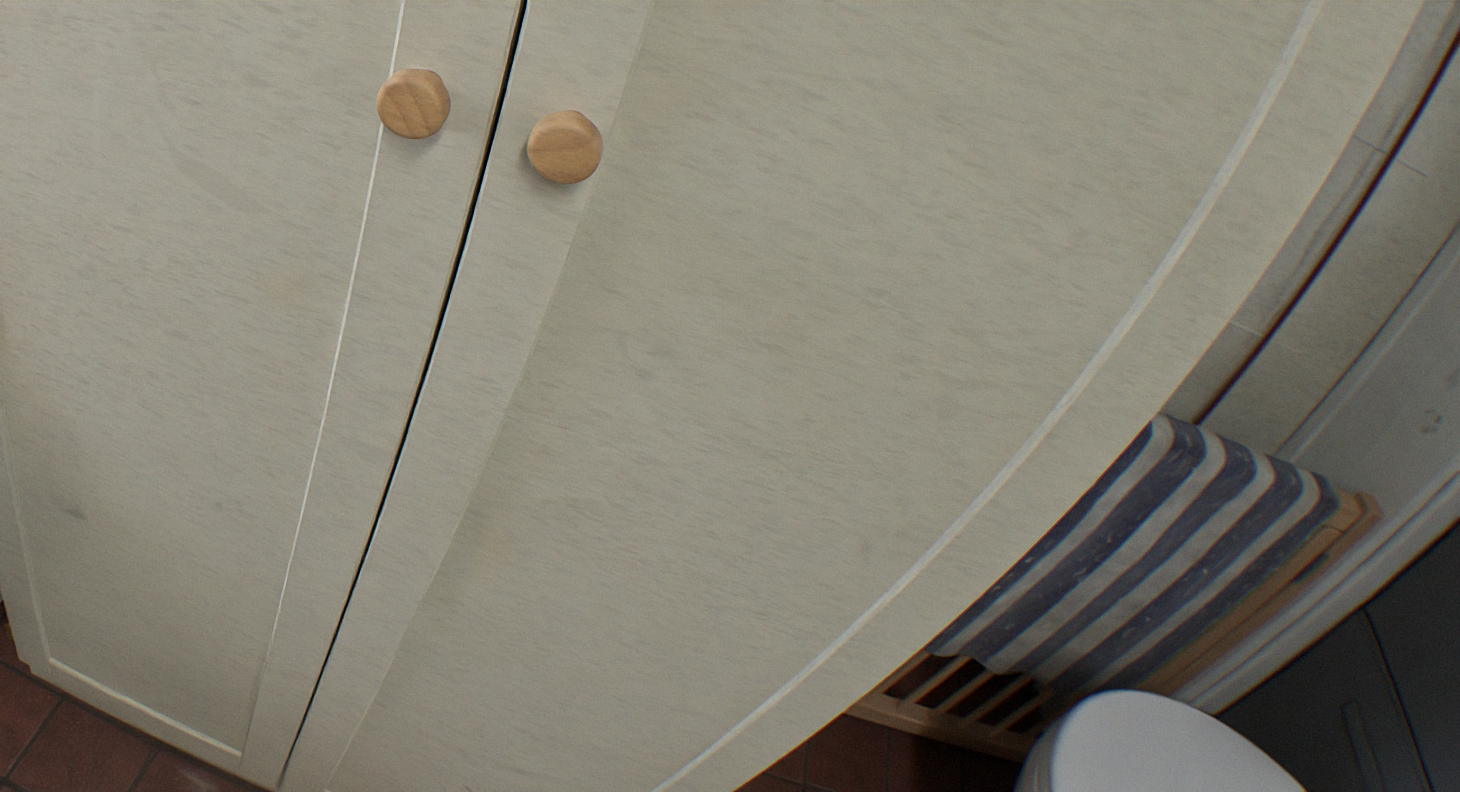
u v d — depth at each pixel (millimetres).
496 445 544
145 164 554
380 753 859
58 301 670
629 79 379
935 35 302
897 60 316
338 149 482
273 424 633
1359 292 594
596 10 368
